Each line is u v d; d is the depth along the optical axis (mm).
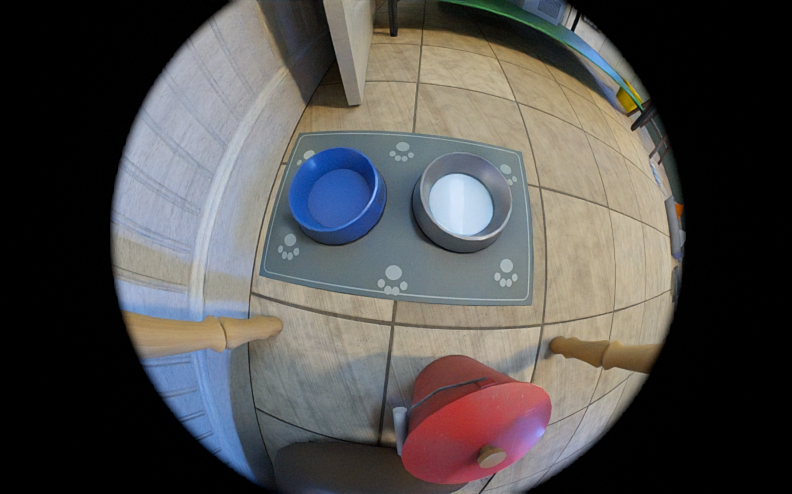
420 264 391
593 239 395
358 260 394
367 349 356
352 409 320
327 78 546
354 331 365
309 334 363
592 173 447
